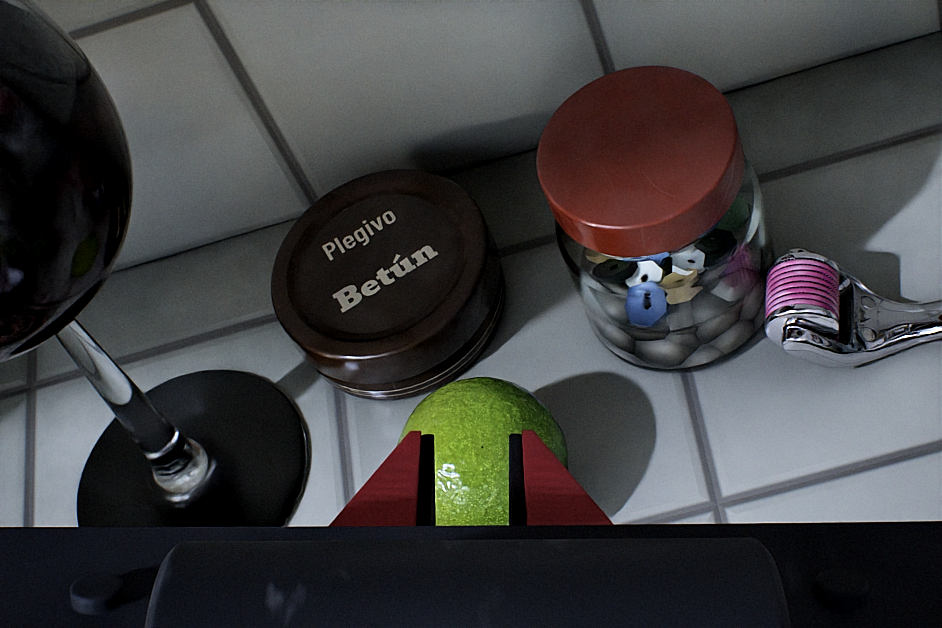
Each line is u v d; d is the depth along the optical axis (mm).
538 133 609
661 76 518
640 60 587
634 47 582
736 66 595
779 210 574
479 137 606
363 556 176
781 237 568
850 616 199
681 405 544
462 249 565
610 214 496
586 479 540
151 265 636
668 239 497
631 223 492
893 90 587
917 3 582
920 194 562
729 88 603
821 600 202
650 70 521
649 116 511
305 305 571
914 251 551
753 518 517
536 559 175
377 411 574
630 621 166
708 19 576
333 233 583
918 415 520
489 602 168
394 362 553
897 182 567
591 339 567
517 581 171
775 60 595
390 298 562
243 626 166
